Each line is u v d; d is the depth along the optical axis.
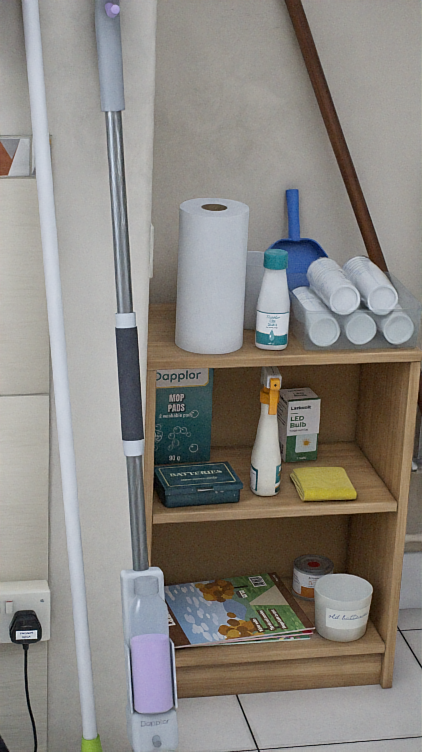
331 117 2.882
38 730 2.737
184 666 2.956
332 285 2.774
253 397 3.081
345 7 2.883
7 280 2.459
